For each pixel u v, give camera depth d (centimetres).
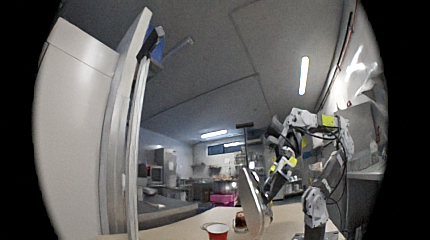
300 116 38.8
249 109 391.7
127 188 22.7
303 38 156.8
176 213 87.0
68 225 32.0
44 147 28.5
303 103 352.9
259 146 580.3
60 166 38.0
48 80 32.0
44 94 29.7
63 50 40.9
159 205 83.2
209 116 431.0
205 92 306.1
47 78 31.1
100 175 59.9
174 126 505.8
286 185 452.0
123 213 53.8
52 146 34.5
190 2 126.8
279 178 30.4
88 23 105.7
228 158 650.9
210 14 142.9
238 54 204.7
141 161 479.2
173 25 152.7
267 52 196.0
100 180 59.0
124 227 51.7
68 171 42.8
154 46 32.0
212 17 146.8
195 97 319.1
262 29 158.4
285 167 29.4
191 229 65.9
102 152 62.2
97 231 49.7
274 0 117.1
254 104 363.3
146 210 72.2
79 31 51.0
